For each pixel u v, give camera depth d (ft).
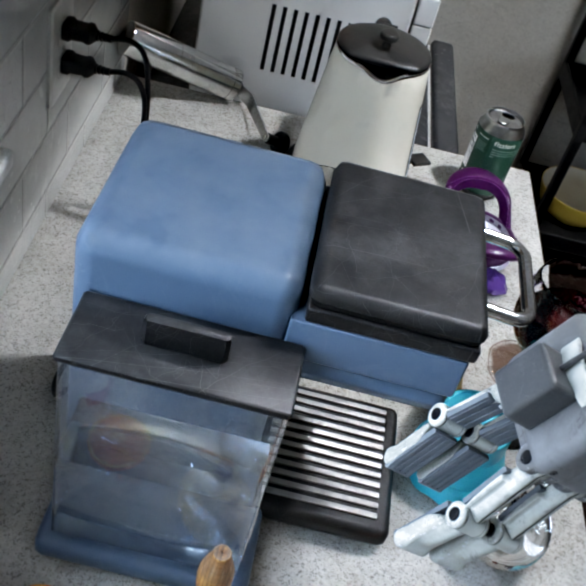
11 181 2.859
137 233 1.982
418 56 3.461
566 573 2.712
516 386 1.548
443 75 5.353
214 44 4.268
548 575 2.693
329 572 2.547
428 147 4.378
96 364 1.871
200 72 4.095
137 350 1.923
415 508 2.773
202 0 4.129
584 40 8.218
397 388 2.118
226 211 2.102
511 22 8.373
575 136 7.603
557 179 7.899
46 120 3.108
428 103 5.141
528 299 2.132
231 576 1.977
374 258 2.067
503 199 3.890
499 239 2.285
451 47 5.678
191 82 4.135
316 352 2.069
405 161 3.709
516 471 1.587
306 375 2.129
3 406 2.733
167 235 1.994
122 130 3.943
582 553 2.779
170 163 2.196
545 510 1.629
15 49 2.592
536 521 1.643
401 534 1.720
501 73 8.728
